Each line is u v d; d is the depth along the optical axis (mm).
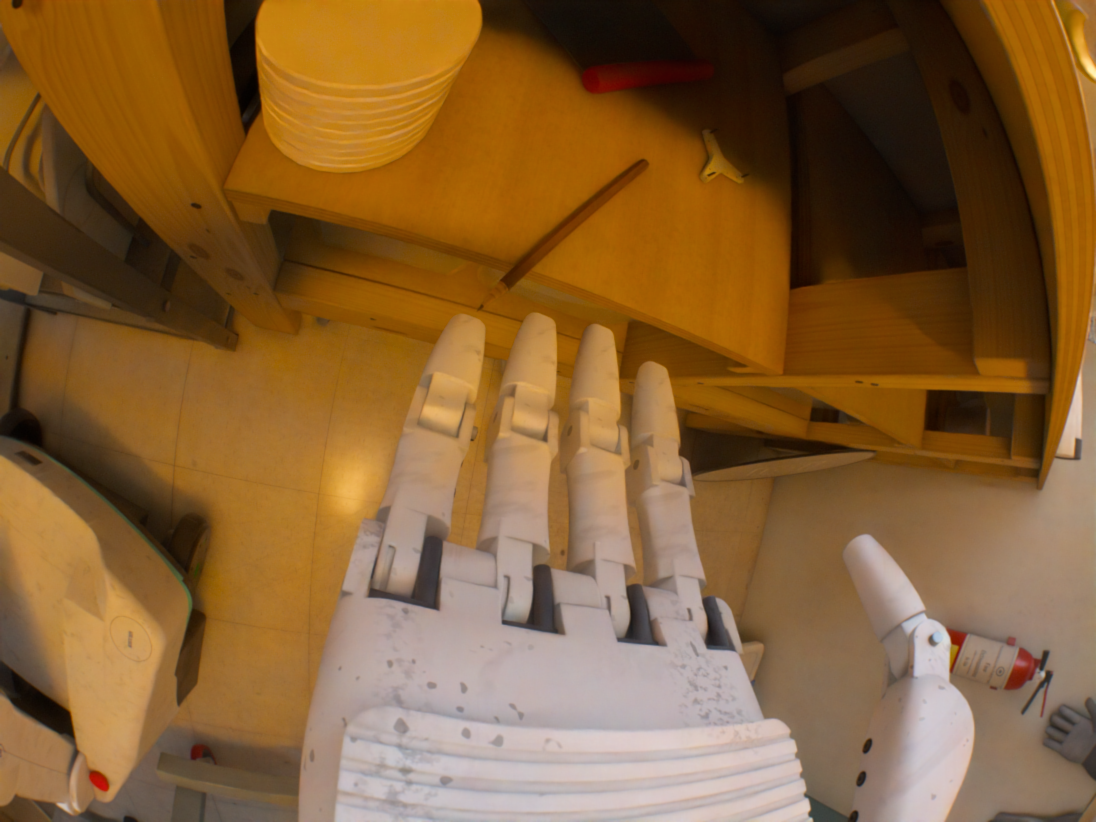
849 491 1158
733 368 410
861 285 312
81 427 519
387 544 68
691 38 316
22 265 177
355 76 128
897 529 991
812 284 402
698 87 319
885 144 510
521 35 239
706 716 59
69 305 421
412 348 848
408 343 843
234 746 660
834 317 335
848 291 323
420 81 143
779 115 380
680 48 297
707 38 327
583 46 253
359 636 51
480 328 113
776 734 56
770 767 51
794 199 423
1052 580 528
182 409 638
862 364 306
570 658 61
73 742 236
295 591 754
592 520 94
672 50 292
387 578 66
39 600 282
